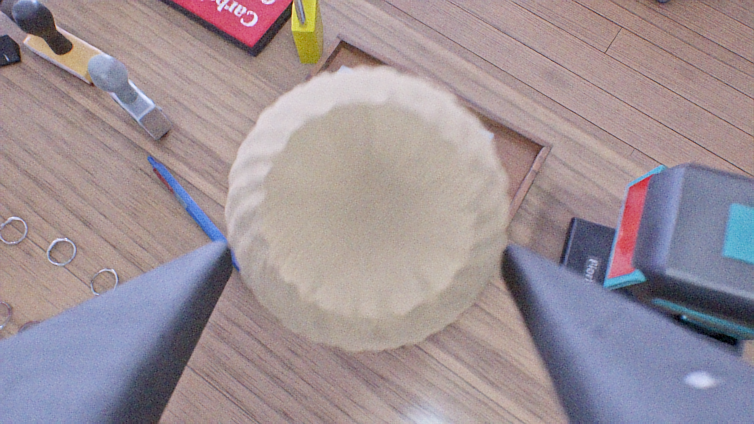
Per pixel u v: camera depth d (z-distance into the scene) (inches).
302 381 13.40
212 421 13.07
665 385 2.99
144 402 3.16
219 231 14.39
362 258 4.23
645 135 55.84
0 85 15.99
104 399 2.84
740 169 54.82
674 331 3.59
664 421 2.71
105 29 16.68
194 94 15.98
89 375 2.97
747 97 57.45
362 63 16.04
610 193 15.14
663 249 8.37
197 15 16.21
